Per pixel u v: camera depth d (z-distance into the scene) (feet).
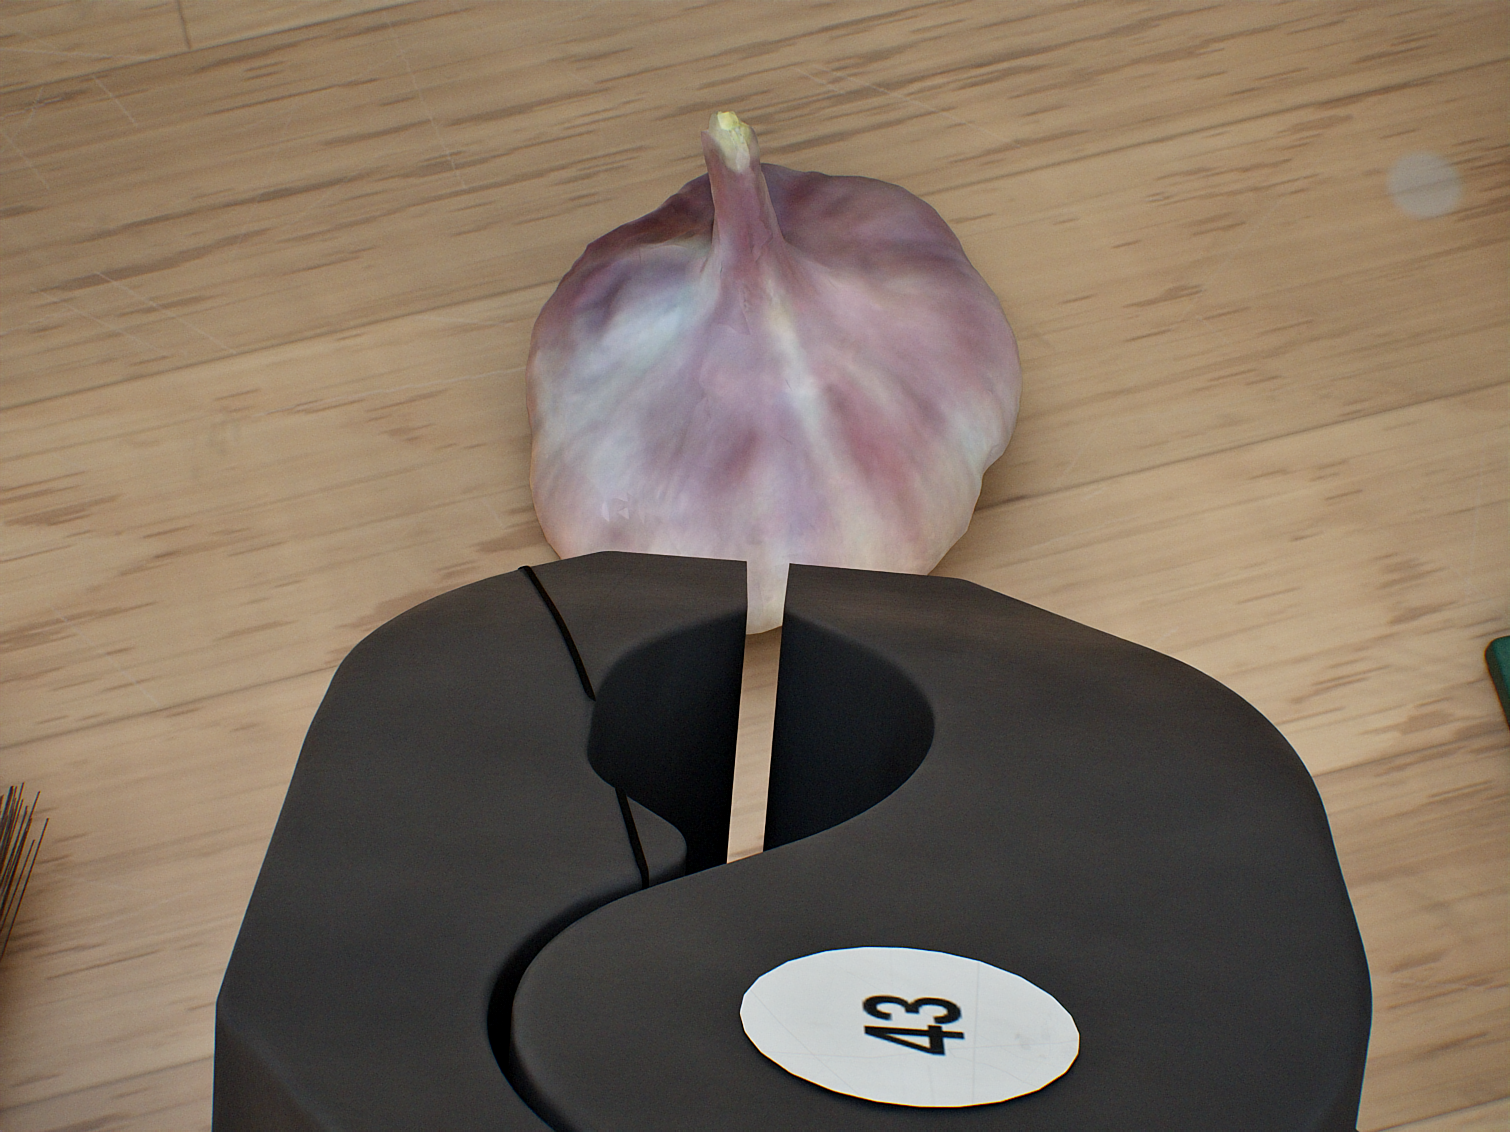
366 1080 0.622
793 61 1.558
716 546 1.367
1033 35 1.565
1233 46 1.565
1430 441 1.505
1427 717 1.464
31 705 1.451
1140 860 0.728
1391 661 1.471
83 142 1.537
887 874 0.713
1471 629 1.477
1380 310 1.524
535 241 1.526
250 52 1.553
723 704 0.886
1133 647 0.873
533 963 0.667
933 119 1.550
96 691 1.454
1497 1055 1.417
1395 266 1.532
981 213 1.535
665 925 0.685
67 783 1.441
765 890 0.702
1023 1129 0.624
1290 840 0.743
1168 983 0.679
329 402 1.499
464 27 1.560
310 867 0.696
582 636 0.831
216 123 1.541
